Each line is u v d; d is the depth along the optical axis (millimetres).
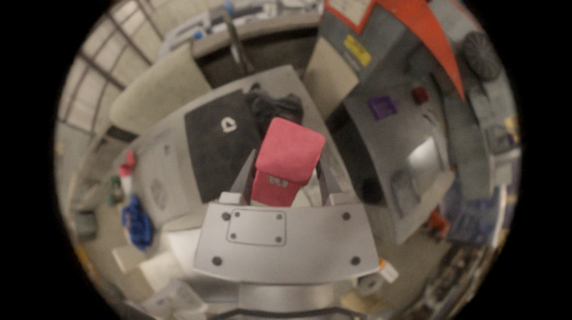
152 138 451
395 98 595
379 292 354
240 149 395
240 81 511
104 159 571
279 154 148
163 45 6054
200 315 289
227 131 404
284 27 533
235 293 349
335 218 82
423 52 263
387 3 167
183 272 349
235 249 66
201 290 336
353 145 916
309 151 150
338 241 71
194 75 575
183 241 381
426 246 1274
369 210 1229
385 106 575
